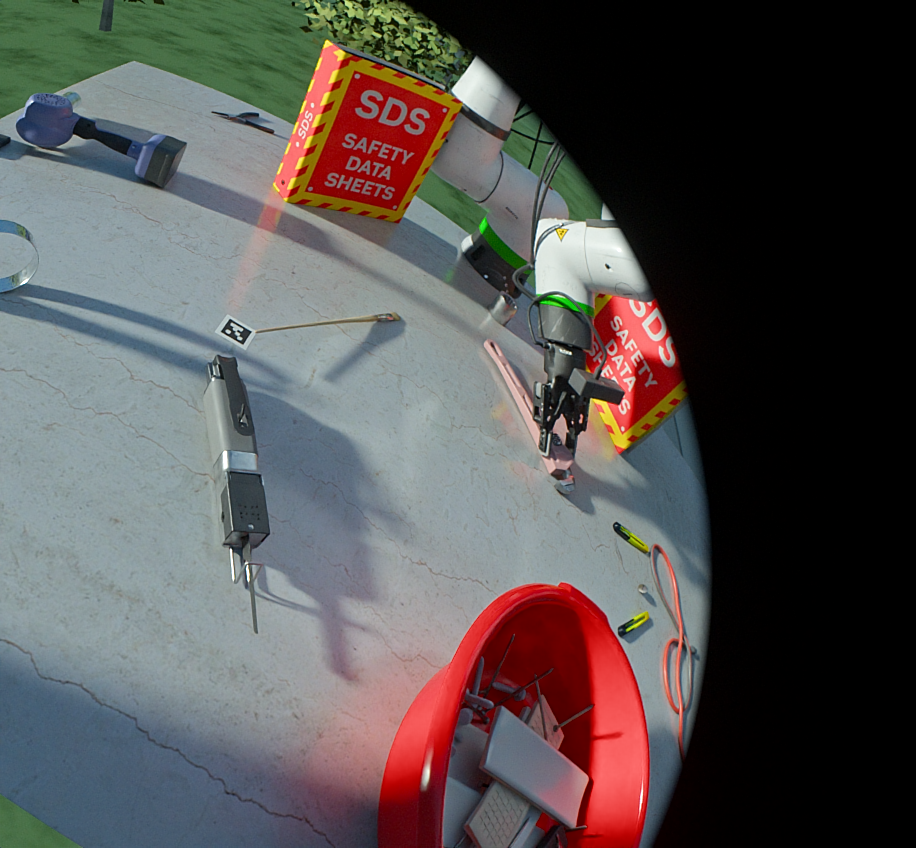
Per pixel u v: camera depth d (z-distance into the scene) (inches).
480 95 19.37
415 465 23.95
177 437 23.42
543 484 24.54
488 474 24.28
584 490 24.86
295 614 21.06
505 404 26.33
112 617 20.68
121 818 18.31
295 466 23.34
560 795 16.19
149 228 28.28
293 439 23.82
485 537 22.92
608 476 25.66
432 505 23.25
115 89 35.45
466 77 19.49
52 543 21.52
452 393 25.99
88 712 19.50
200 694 19.87
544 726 17.30
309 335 26.24
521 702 20.03
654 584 23.09
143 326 25.48
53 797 18.47
